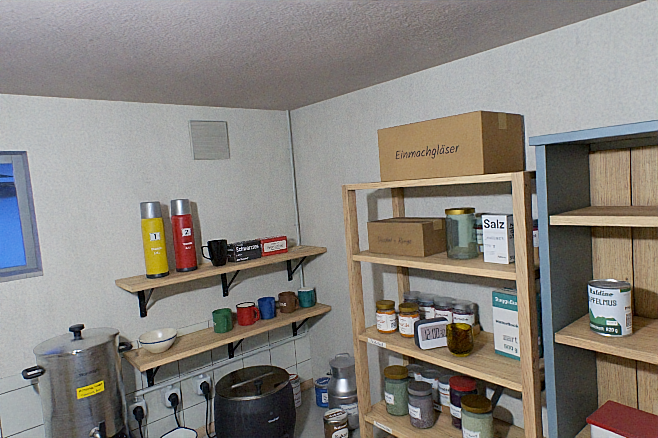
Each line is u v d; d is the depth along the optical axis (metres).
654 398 1.177
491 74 1.428
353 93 1.909
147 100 1.776
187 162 1.932
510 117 1.296
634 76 1.143
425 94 1.628
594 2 1.088
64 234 1.641
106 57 1.207
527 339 1.116
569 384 1.161
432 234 1.452
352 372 1.959
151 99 1.763
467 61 1.487
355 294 1.592
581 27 1.222
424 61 1.501
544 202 1.076
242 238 2.108
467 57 1.485
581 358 1.209
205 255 1.990
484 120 1.194
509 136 1.293
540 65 1.312
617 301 1.043
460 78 1.513
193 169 1.950
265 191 2.186
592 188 1.228
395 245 1.504
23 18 0.925
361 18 1.057
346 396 1.919
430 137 1.300
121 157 1.761
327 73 1.557
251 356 2.135
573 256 1.171
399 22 1.105
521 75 1.357
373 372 2.010
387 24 1.113
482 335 1.503
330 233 2.132
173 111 1.891
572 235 1.166
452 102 1.546
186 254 1.778
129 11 0.922
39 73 1.314
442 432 1.487
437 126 1.279
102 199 1.720
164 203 1.871
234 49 1.215
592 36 1.204
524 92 1.355
